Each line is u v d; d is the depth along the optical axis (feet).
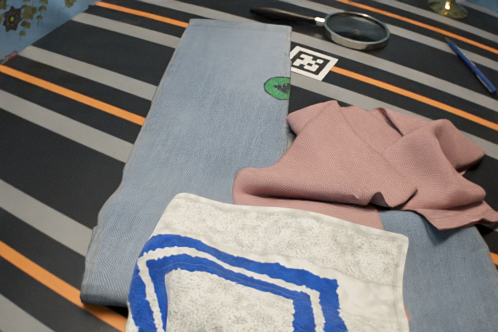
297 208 1.437
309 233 1.340
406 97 1.986
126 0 2.524
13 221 1.460
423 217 1.415
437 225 1.361
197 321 1.074
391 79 2.073
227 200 1.517
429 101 1.976
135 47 2.178
